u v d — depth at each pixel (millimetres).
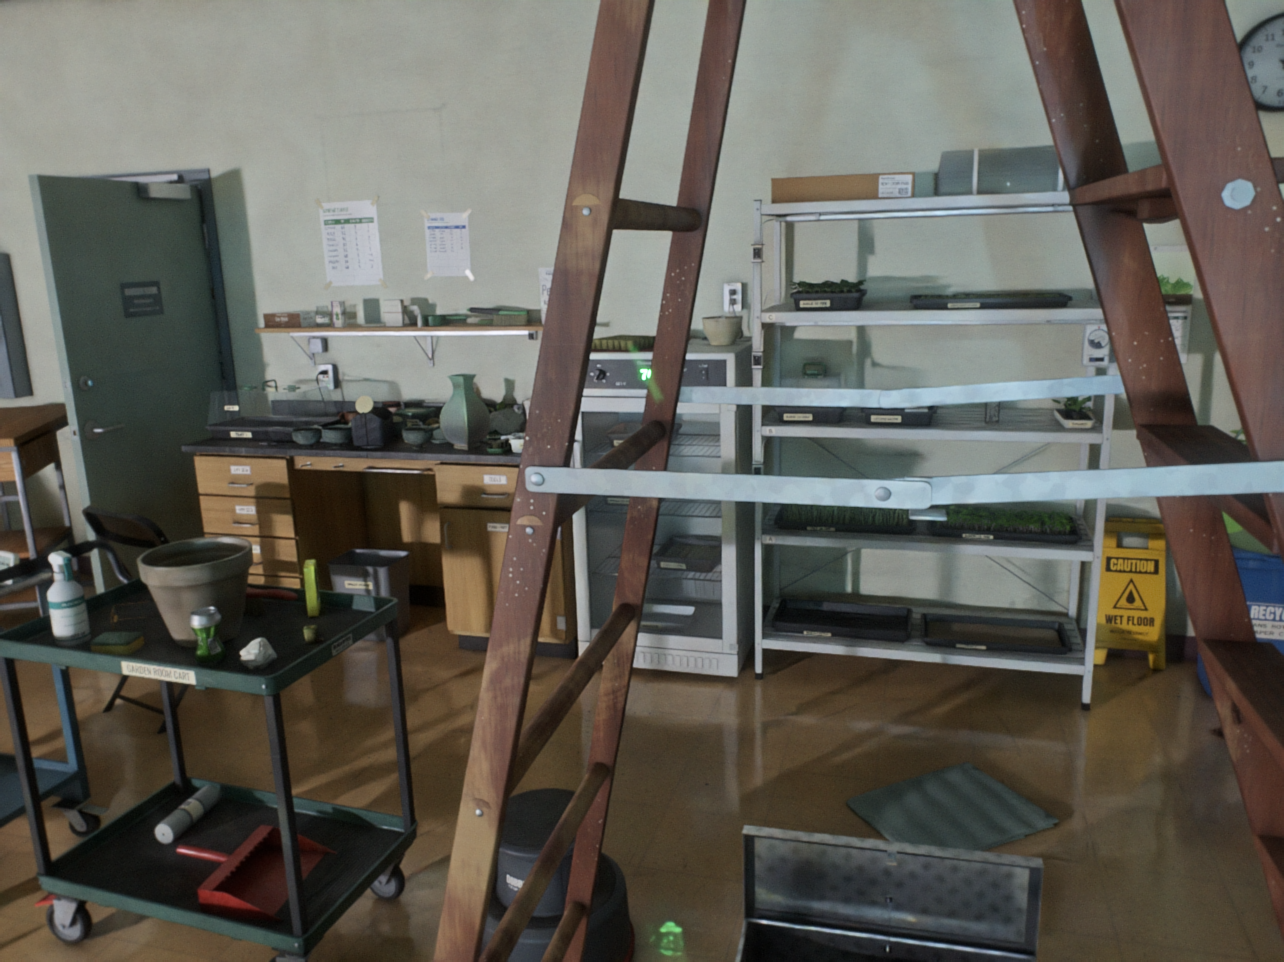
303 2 4384
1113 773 3148
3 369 5198
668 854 2801
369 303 4631
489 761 976
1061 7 1134
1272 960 2325
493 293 4444
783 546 4331
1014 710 3585
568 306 889
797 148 3938
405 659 4203
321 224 4607
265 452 4191
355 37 4353
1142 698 3646
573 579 4093
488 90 4239
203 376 4803
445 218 4426
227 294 4838
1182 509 1262
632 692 3825
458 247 4439
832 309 3582
